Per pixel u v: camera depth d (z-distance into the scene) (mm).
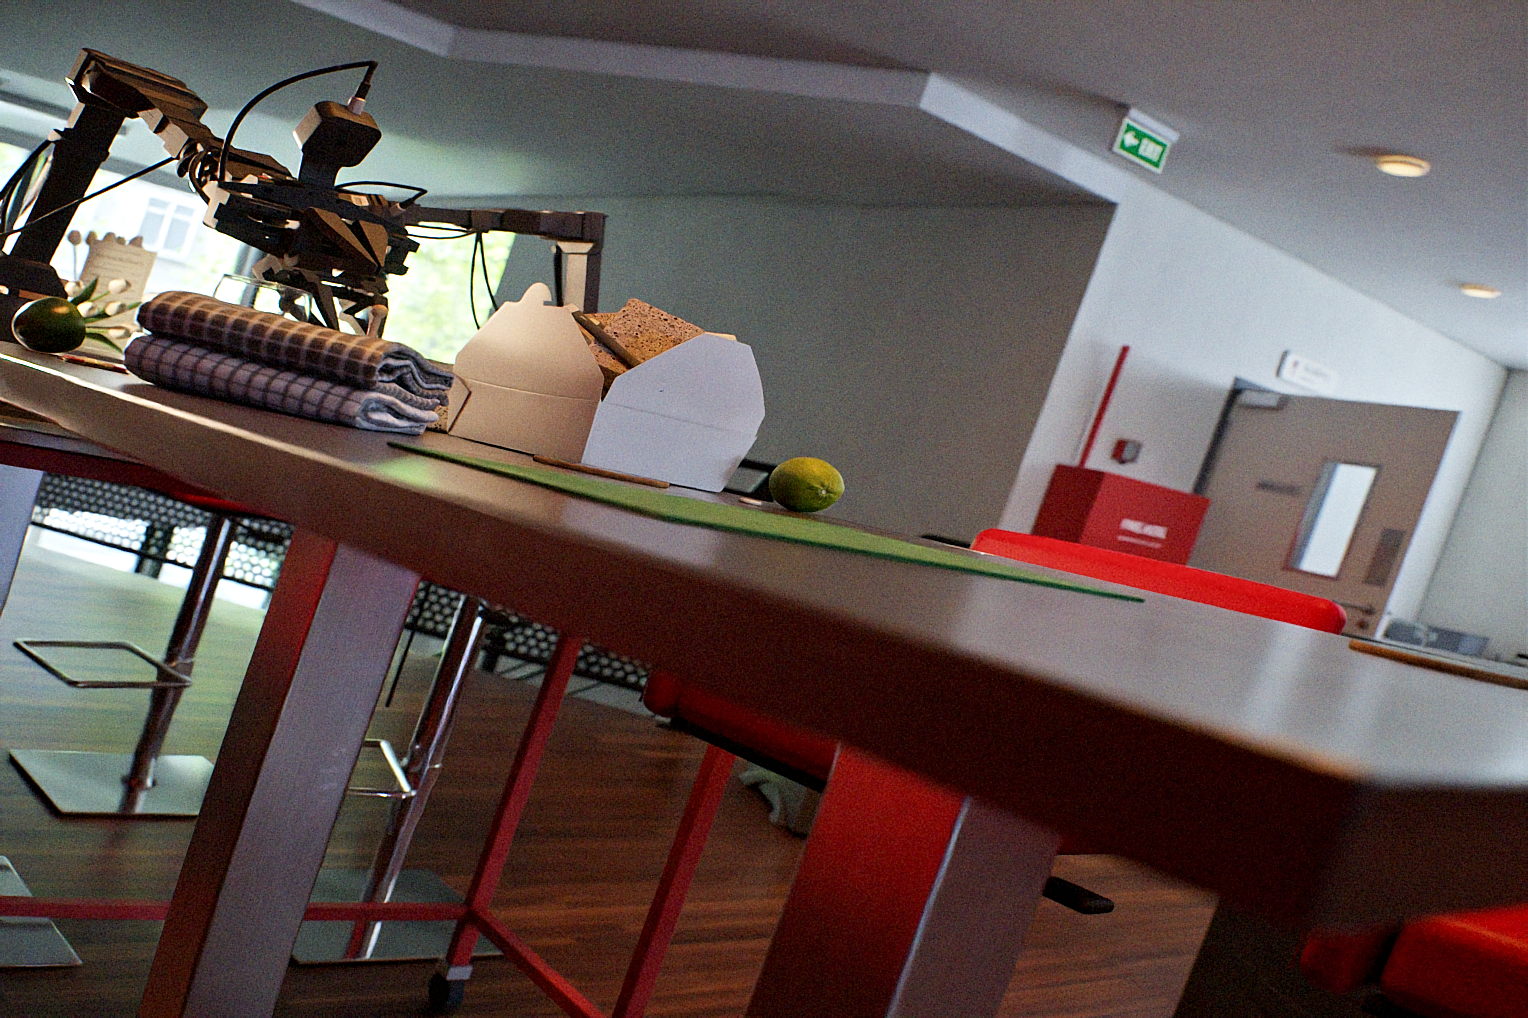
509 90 5485
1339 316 6341
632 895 2828
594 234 1650
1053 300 5356
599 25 4766
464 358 1208
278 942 1160
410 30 5057
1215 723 225
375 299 1457
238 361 833
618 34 4826
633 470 1114
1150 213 5359
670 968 2471
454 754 3670
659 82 4899
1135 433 5655
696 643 314
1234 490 5912
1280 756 213
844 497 5917
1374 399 6711
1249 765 216
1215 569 5892
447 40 5146
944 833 613
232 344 830
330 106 1021
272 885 1144
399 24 5028
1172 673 306
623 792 3644
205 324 825
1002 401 5422
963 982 643
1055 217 5441
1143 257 5401
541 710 2065
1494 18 3162
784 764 1320
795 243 6513
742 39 4591
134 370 837
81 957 1992
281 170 1156
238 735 1149
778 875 3189
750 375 1136
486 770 3574
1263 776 214
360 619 1131
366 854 2734
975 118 4686
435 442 922
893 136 4959
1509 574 7266
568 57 4982
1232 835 215
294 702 1115
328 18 4941
